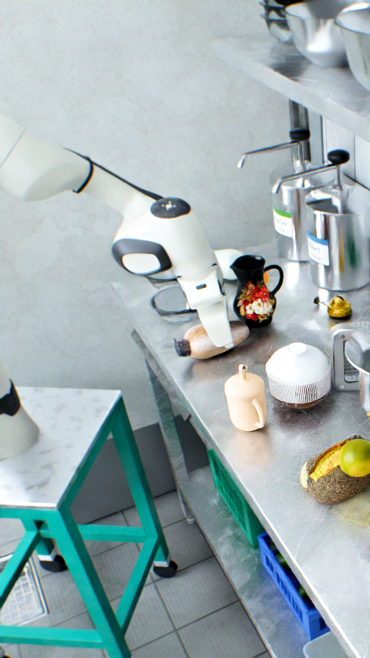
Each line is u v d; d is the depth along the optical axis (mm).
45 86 1561
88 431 1597
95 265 1849
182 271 1334
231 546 2004
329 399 1401
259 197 1986
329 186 1716
